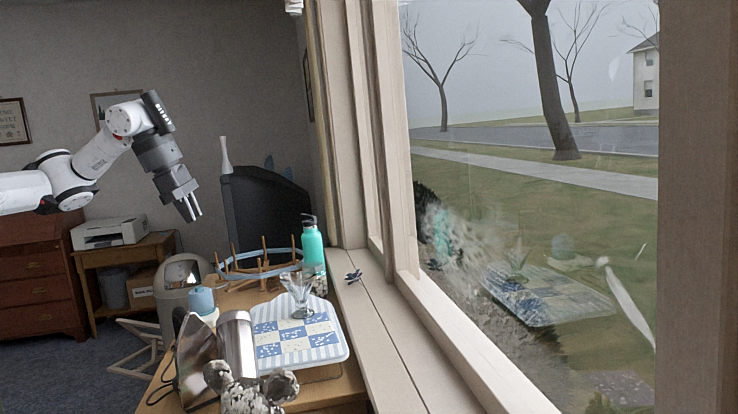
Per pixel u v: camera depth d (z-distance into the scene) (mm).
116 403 2520
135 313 3808
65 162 1081
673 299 361
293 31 3676
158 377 1167
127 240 3319
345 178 1872
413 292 1240
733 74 271
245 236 2361
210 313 1470
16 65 3402
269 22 3637
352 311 1294
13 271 3214
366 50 1349
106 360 3041
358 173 1877
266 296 1665
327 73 1798
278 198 2419
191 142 3683
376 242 1781
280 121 3768
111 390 2659
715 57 280
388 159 1368
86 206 3632
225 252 3861
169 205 3731
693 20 291
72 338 3450
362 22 1352
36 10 3367
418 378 931
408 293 1294
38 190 1030
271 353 1068
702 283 309
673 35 331
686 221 316
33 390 2742
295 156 3831
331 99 1815
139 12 3479
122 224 3297
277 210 2422
